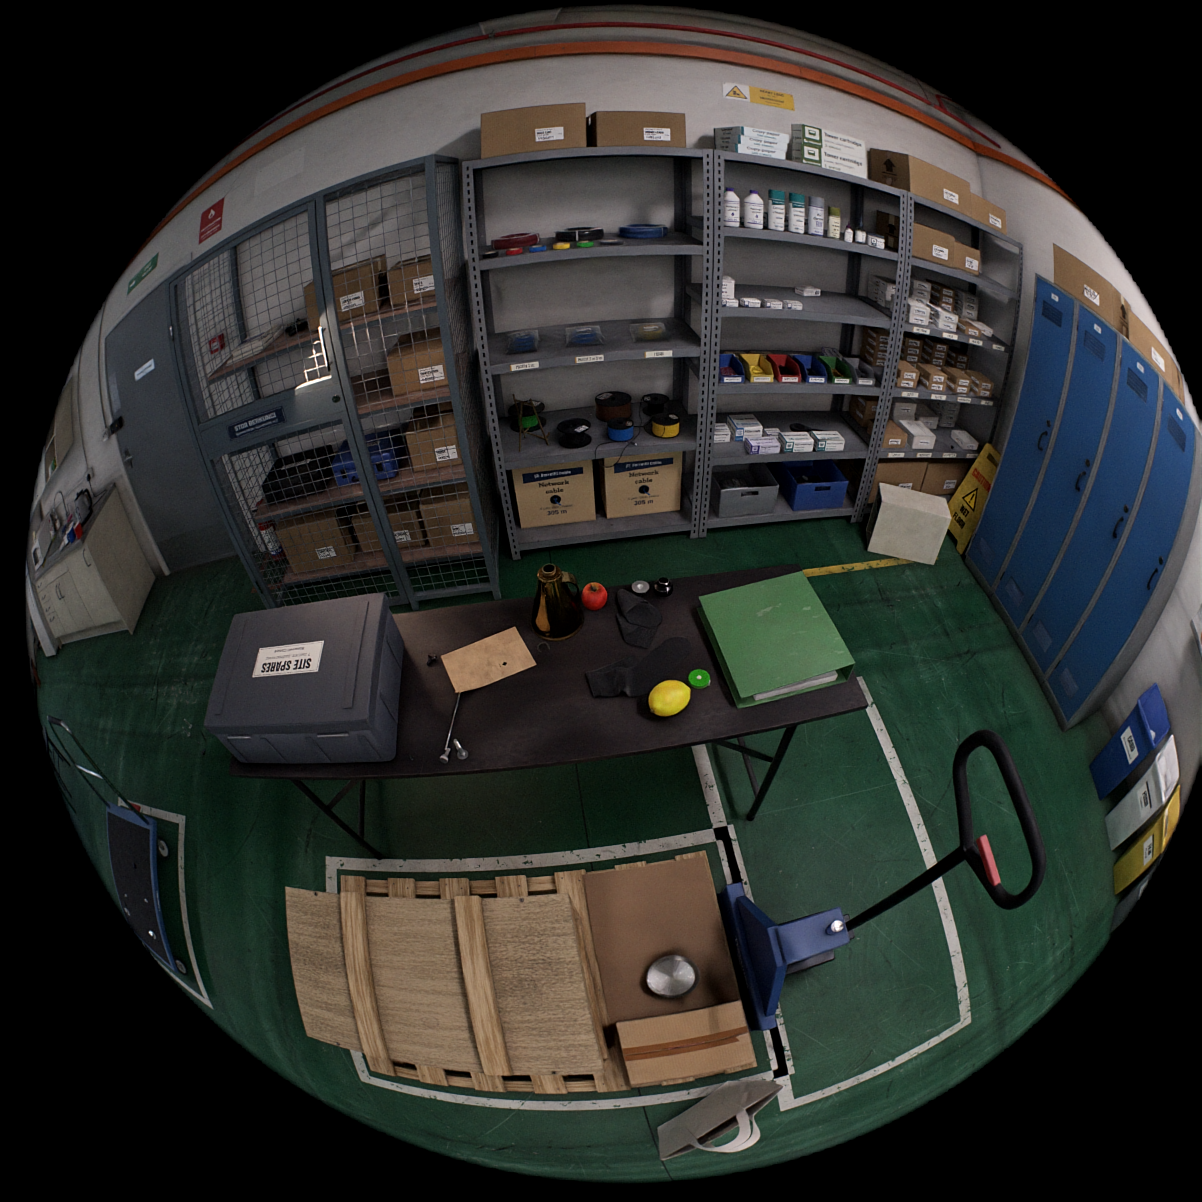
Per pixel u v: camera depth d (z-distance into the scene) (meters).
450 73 1.169
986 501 2.389
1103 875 1.229
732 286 2.020
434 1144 0.642
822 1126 0.762
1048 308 1.458
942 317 2.072
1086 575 1.684
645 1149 0.801
